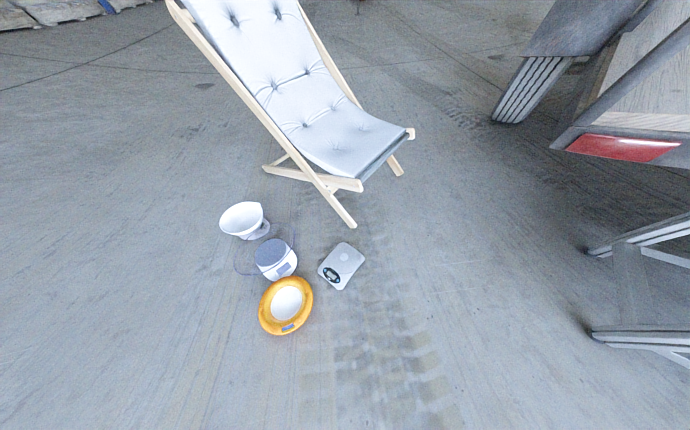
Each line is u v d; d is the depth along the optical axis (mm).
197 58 2963
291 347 752
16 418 723
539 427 645
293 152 907
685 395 711
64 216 1188
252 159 1505
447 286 875
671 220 772
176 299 881
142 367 753
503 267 926
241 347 761
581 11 1083
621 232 1035
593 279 897
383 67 2726
